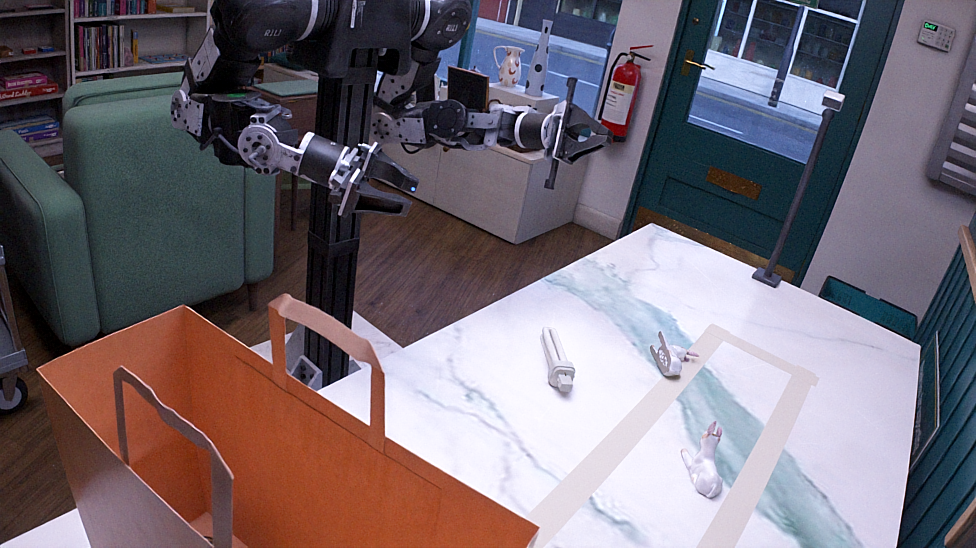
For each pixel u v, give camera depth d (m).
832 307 1.281
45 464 1.369
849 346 1.128
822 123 1.172
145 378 0.451
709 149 2.926
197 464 0.541
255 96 0.753
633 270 1.263
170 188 1.634
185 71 0.815
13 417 1.472
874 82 2.337
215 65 0.751
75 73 3.031
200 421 0.509
